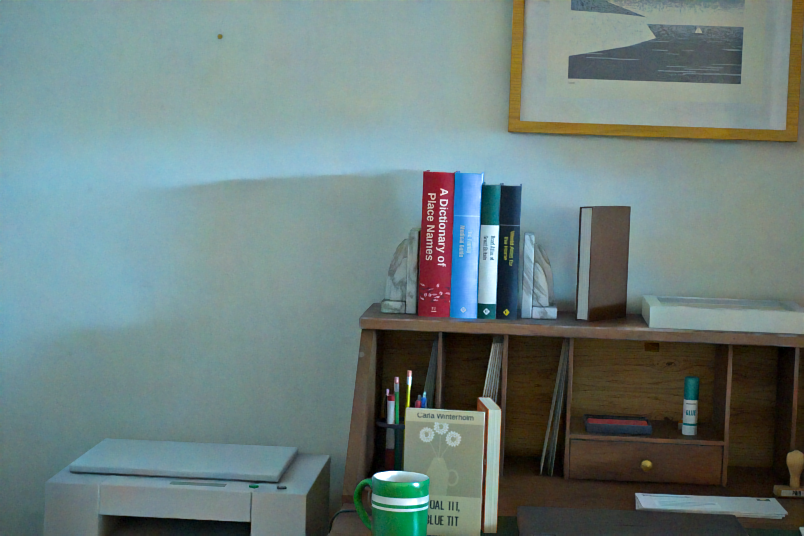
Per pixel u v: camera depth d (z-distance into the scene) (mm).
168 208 3276
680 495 2888
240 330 3283
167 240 3281
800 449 3201
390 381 3243
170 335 3292
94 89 3271
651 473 3024
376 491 2491
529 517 2622
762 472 3157
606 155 3216
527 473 3073
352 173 3249
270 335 3280
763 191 3201
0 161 3292
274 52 3244
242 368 3288
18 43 3274
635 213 3219
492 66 3219
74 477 2956
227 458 3082
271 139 3255
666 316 2987
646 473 3025
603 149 3215
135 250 3286
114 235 3287
